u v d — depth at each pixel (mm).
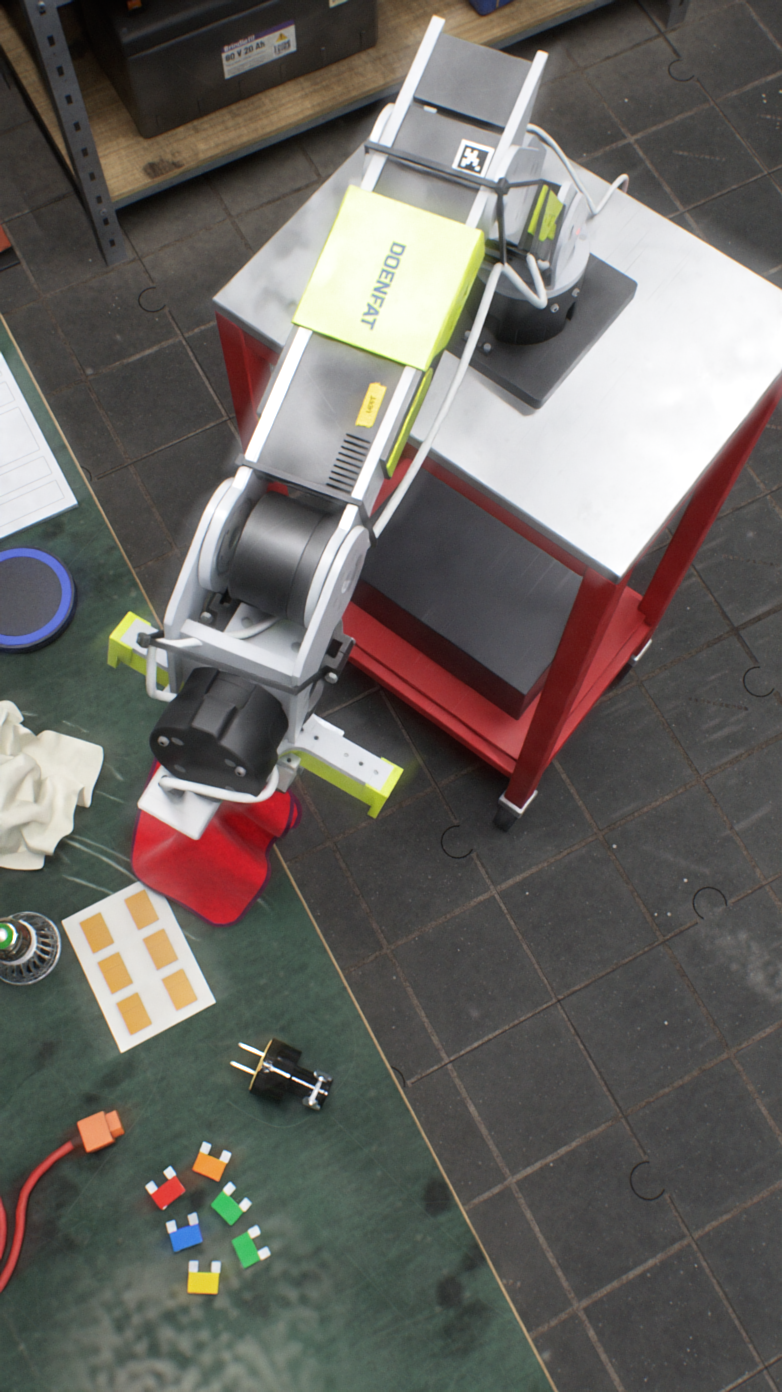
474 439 1043
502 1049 1712
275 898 911
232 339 1120
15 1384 811
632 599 1684
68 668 964
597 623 1100
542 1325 1608
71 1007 885
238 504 616
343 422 618
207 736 617
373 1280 833
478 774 1832
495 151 629
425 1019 1724
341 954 1749
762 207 2153
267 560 603
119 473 1977
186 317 2068
